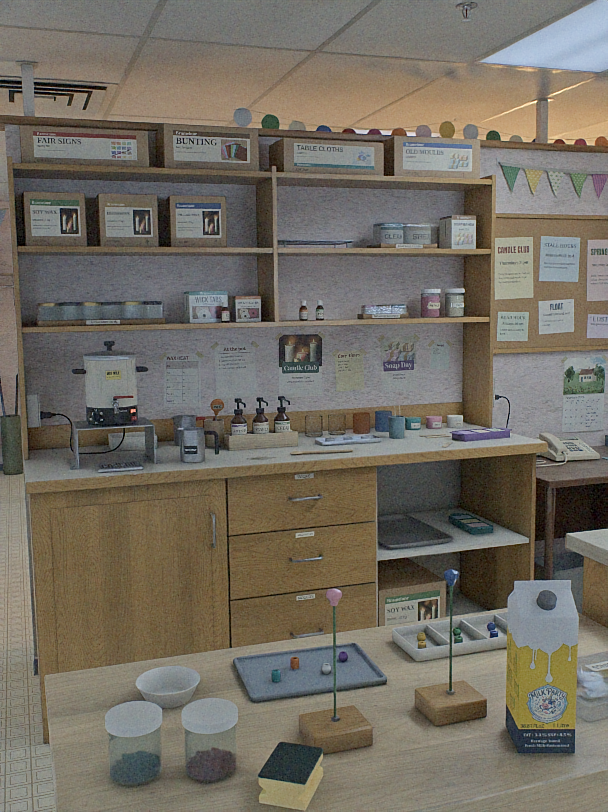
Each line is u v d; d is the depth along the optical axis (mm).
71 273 3218
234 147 3150
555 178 3821
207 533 2887
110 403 2862
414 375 3719
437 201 3661
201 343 3408
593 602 1922
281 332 3508
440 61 3180
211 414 3455
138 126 3213
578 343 3956
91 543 2766
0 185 6307
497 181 3741
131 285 3294
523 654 1309
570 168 3850
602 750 1335
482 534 3408
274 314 3249
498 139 3861
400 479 3746
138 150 3037
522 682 1315
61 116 4023
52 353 3230
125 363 2873
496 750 1339
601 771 1281
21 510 6036
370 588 3112
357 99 3768
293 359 3534
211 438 3224
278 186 3432
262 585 2976
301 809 1189
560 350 3922
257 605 2979
